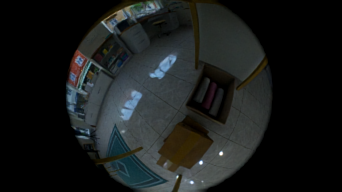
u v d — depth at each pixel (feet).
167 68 2.636
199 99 1.552
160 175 0.974
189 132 0.753
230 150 0.798
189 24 5.090
